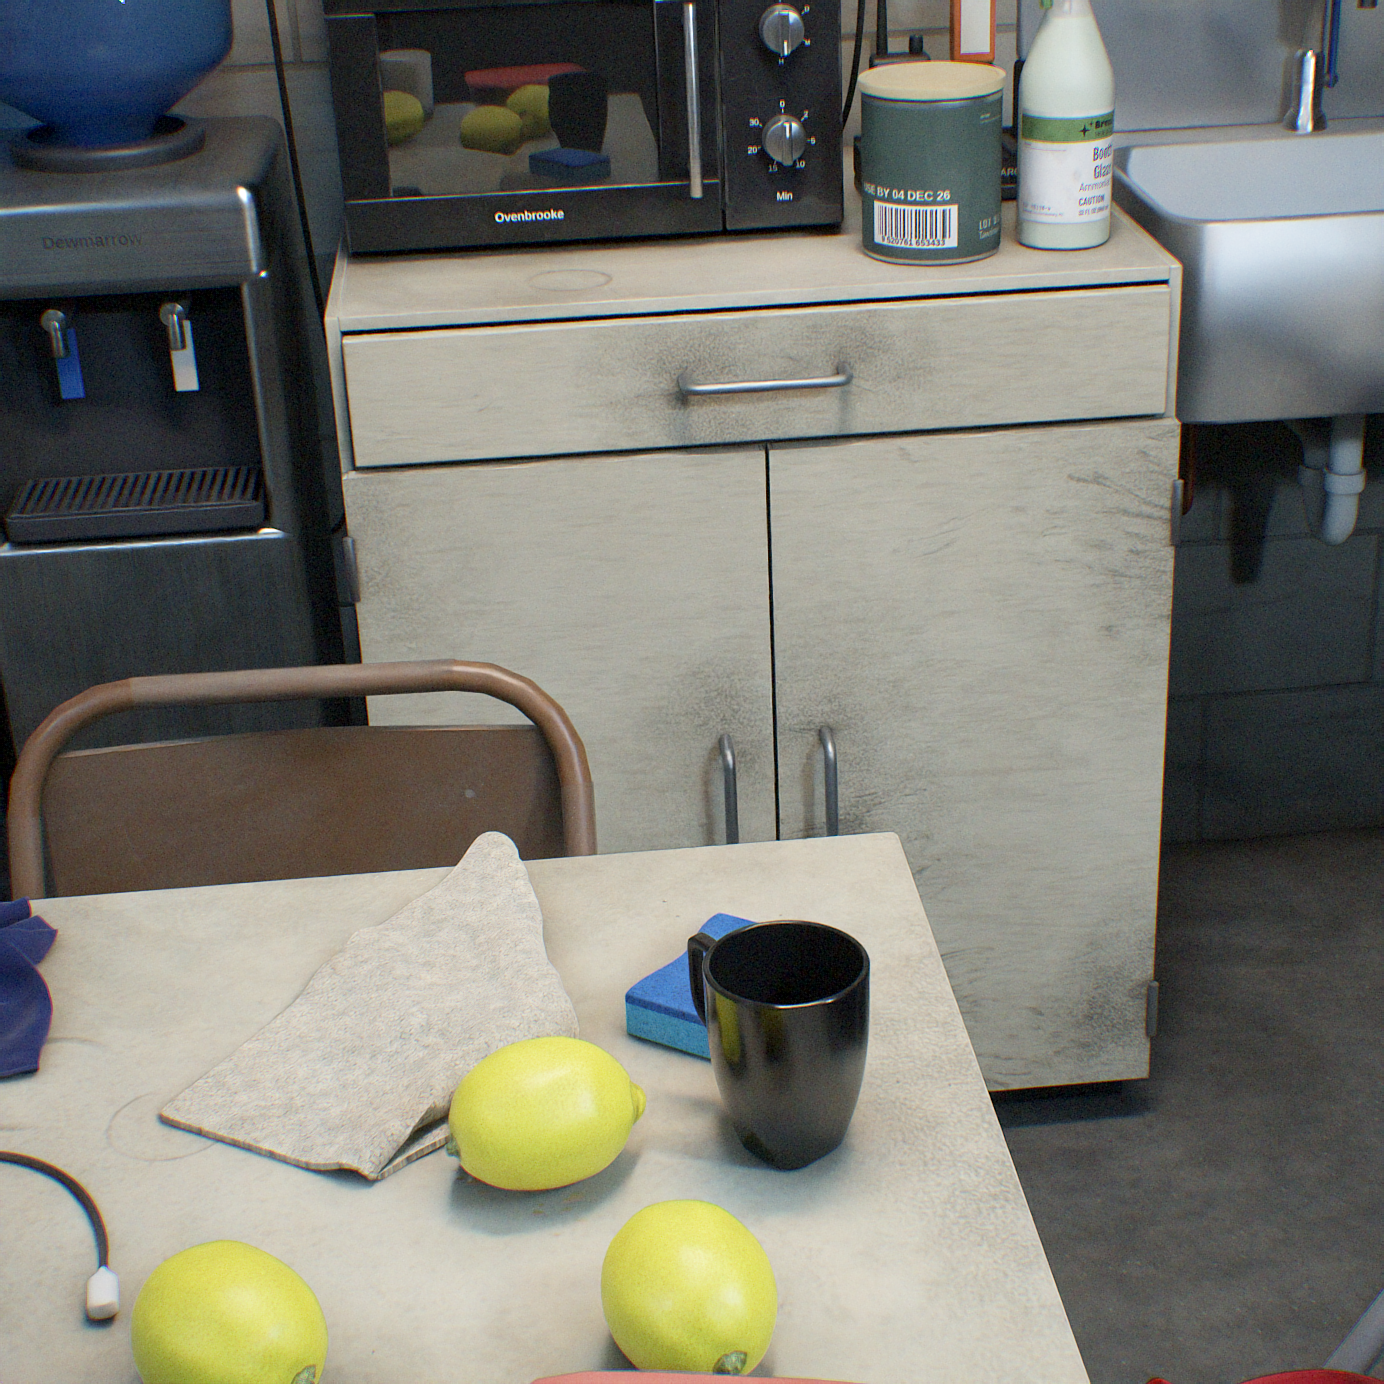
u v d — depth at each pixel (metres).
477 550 2.089
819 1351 1.048
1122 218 2.227
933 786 2.234
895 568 2.136
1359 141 2.528
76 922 1.416
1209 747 2.915
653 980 1.280
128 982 1.352
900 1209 1.137
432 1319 1.077
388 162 2.126
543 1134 1.119
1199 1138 2.409
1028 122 2.088
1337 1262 2.226
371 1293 1.095
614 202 2.160
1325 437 2.571
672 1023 1.259
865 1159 1.174
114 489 2.300
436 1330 1.070
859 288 2.048
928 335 2.053
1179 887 2.871
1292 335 2.254
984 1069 2.377
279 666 2.337
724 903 1.409
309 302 2.571
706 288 2.057
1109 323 2.065
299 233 2.539
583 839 1.626
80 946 1.390
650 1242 1.013
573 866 1.456
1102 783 2.251
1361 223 2.214
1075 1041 2.373
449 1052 1.227
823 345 2.047
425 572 2.093
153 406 2.325
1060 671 2.196
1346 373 2.276
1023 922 2.308
